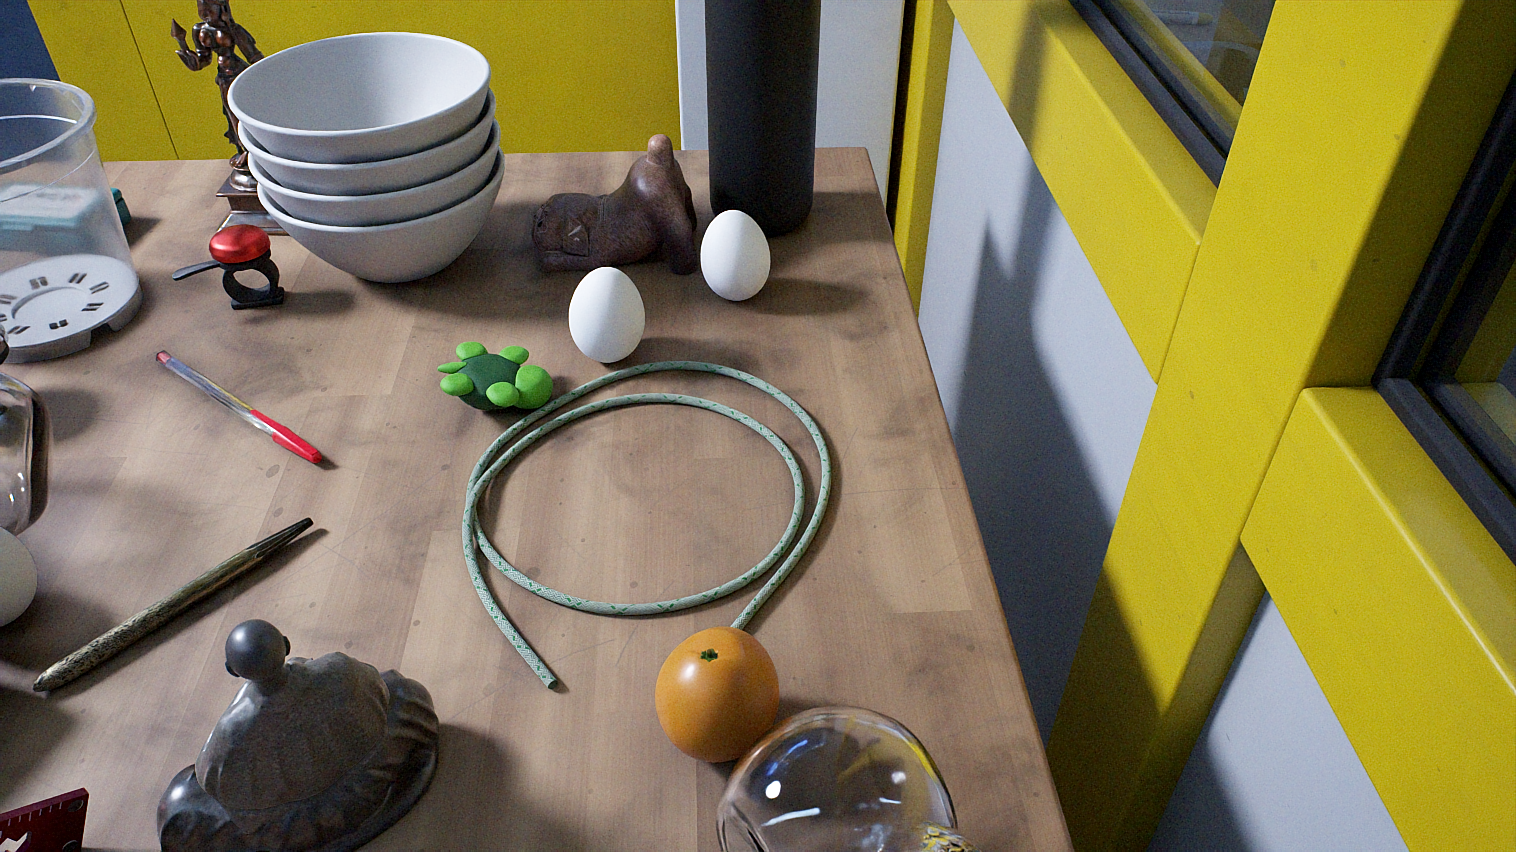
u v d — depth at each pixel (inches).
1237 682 19.56
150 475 21.98
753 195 28.17
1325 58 14.63
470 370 23.10
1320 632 15.20
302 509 21.27
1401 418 14.82
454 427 23.19
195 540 20.62
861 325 26.19
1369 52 13.67
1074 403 27.74
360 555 20.35
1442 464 14.02
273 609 19.35
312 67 27.11
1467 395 14.85
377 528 20.89
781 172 27.84
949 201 40.91
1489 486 13.47
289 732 14.47
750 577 19.78
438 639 18.86
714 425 23.30
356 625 19.08
